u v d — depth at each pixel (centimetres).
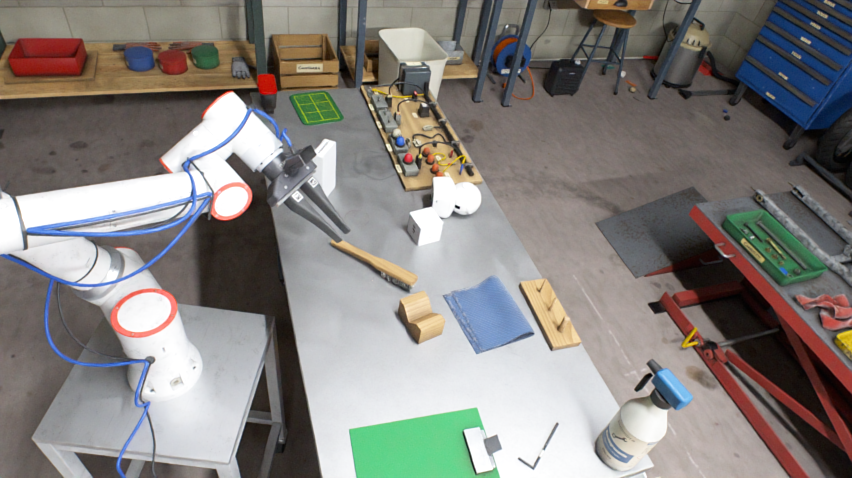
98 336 122.1
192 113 305.4
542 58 415.0
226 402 115.5
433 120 173.4
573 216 287.7
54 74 274.3
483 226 143.2
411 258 131.4
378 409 102.5
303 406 191.6
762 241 204.2
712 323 247.1
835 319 180.8
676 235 271.9
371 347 112.0
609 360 224.4
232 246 239.7
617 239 276.4
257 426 184.2
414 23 362.2
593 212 292.5
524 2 376.6
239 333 128.0
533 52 408.5
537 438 102.8
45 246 92.7
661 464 194.8
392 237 135.5
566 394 110.5
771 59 366.6
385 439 98.2
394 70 289.2
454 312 121.2
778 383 228.0
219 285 223.7
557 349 117.8
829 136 323.4
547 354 116.9
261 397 191.8
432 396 106.0
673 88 414.6
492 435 102.0
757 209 220.4
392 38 307.2
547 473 98.2
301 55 344.7
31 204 75.9
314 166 110.2
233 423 112.5
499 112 352.6
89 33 304.3
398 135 158.5
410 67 178.1
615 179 317.4
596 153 334.3
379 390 105.3
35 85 270.4
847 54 318.2
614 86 402.6
